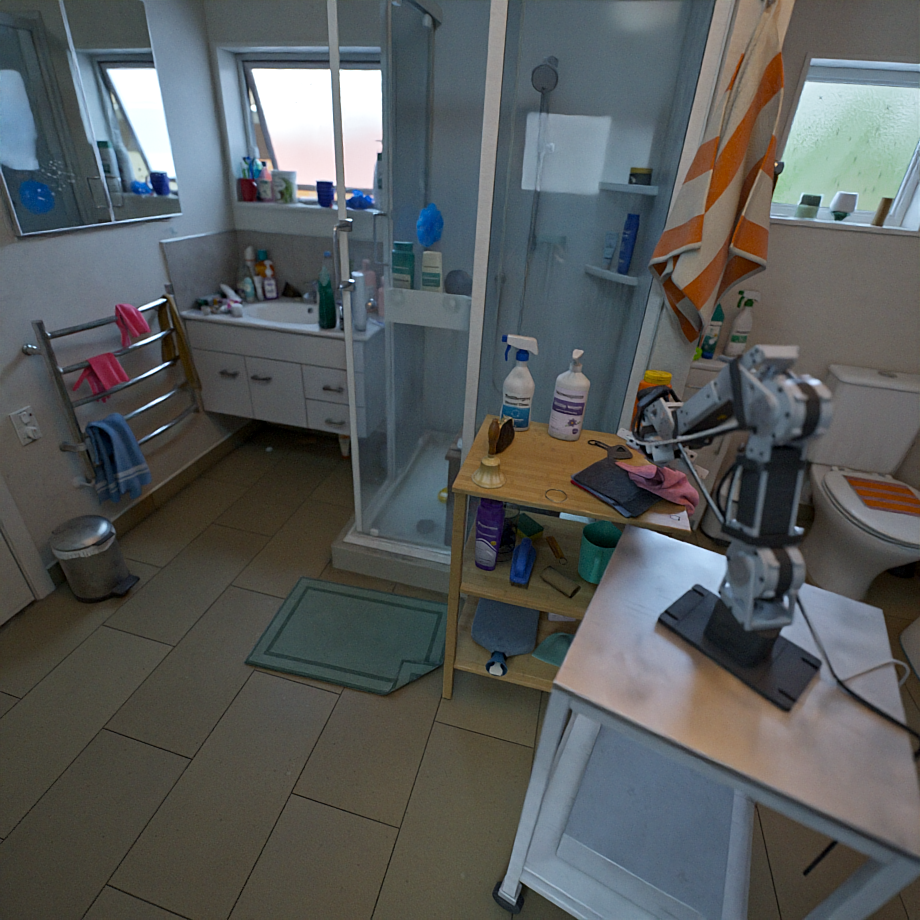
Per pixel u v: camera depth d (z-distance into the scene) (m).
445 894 1.152
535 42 1.861
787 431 0.648
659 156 1.914
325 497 2.468
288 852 1.207
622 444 1.392
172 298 2.062
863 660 0.774
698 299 1.124
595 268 2.114
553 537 1.522
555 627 1.633
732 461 2.453
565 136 1.983
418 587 1.981
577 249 2.170
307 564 2.064
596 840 0.984
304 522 2.295
